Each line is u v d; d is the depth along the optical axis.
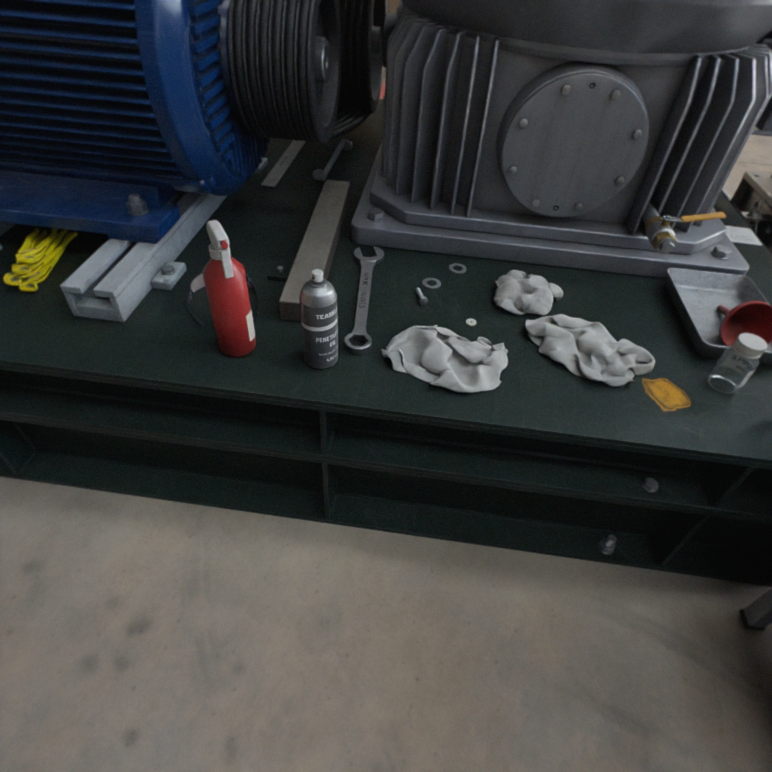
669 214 1.267
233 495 1.246
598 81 1.049
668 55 1.041
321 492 1.263
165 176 1.093
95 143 1.024
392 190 1.388
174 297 1.131
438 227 1.320
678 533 1.109
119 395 1.109
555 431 0.906
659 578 1.164
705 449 0.894
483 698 0.973
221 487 1.260
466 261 1.306
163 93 0.929
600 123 1.101
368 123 2.020
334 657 1.010
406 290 1.198
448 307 1.158
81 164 1.109
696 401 0.980
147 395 1.097
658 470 1.051
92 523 1.189
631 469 1.052
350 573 1.135
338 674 0.989
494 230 1.305
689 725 0.958
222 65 1.043
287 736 0.913
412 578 1.134
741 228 1.523
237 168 1.180
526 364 1.031
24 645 0.997
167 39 0.889
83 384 1.099
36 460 1.288
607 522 1.203
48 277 1.160
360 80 1.723
